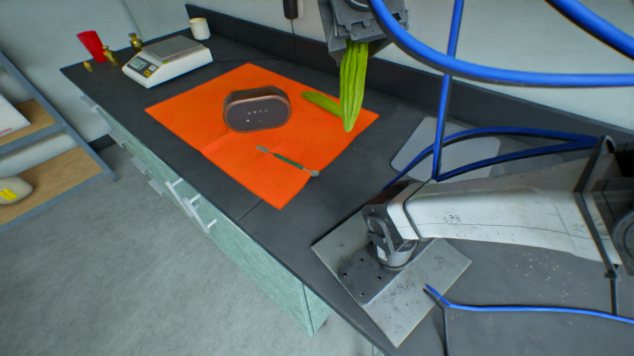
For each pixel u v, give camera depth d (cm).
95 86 92.0
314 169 60.6
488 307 39.0
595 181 16.2
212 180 59.2
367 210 36.5
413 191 31.8
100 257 143.5
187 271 136.6
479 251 45.7
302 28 91.0
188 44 96.1
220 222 75.7
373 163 61.5
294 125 72.5
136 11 172.7
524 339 36.5
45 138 177.6
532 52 55.1
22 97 160.4
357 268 42.3
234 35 115.3
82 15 164.1
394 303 39.4
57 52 163.1
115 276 135.9
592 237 16.2
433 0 61.0
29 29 150.1
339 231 48.2
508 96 61.5
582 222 16.3
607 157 17.7
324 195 55.3
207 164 62.9
